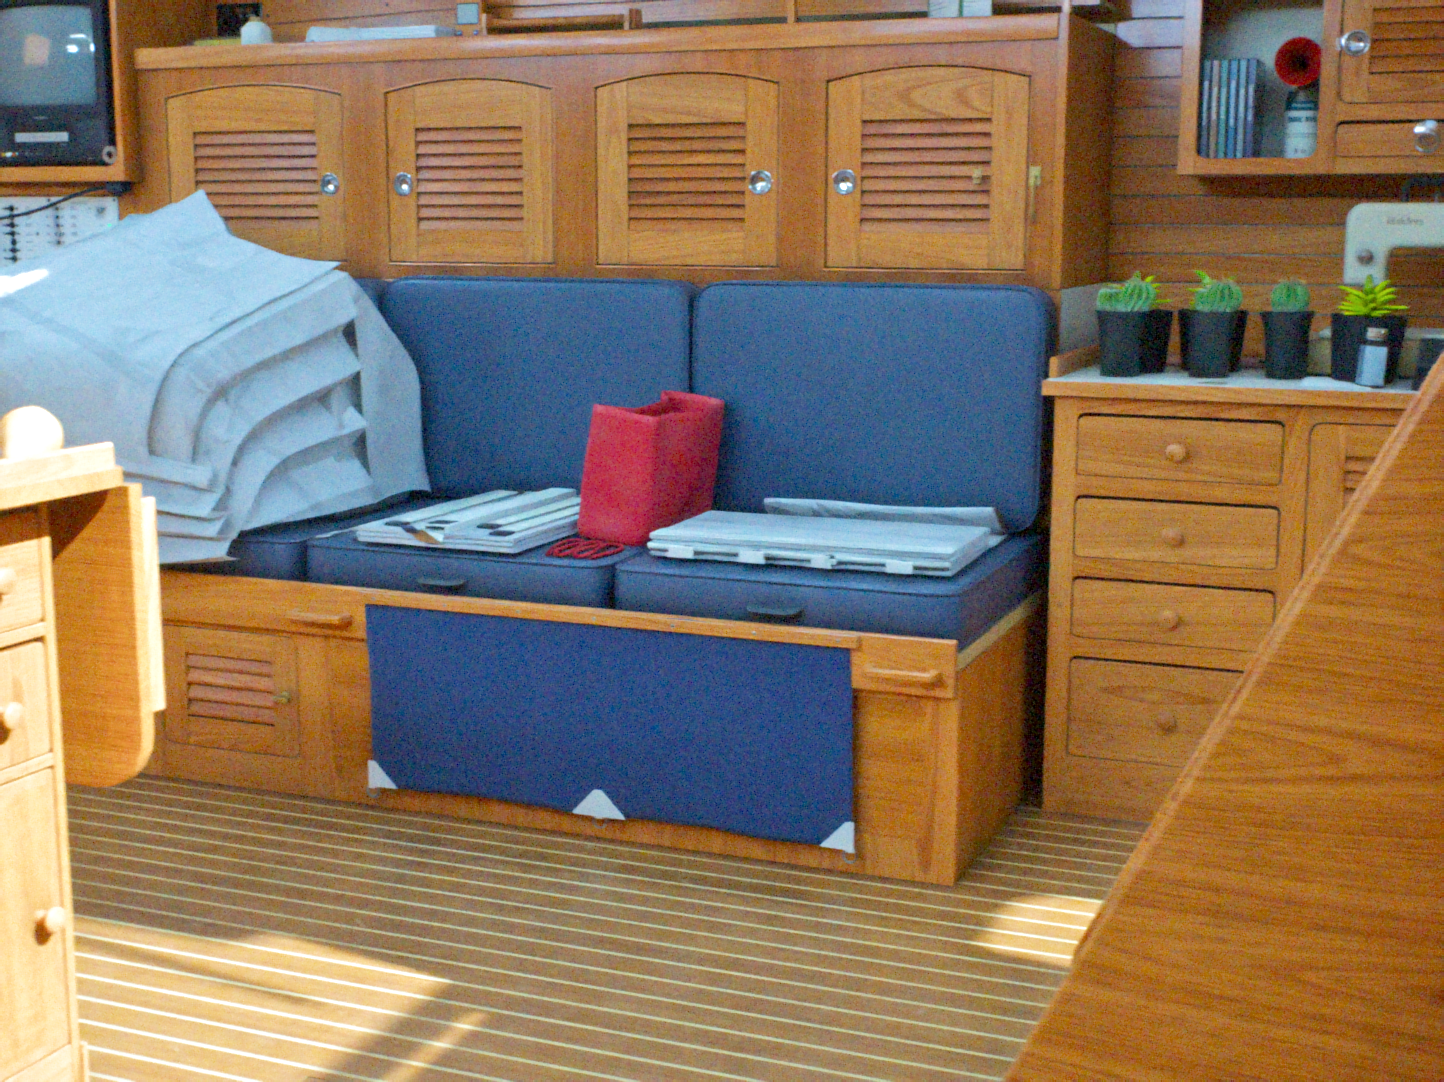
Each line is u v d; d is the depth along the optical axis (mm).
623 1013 2394
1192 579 3057
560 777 3055
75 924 2690
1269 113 3476
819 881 2870
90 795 3287
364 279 3722
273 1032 2337
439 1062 2255
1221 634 3053
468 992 2458
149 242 3533
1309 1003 1228
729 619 2926
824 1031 2343
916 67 3298
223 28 4113
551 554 3086
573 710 3026
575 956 2578
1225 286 3084
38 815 2090
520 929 2675
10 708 2004
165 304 3323
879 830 2880
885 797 2868
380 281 3741
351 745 3231
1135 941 1267
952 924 2697
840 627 2857
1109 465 3079
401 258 3754
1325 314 3508
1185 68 3317
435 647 3107
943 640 2776
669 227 3527
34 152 4020
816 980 2499
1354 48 3217
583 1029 2347
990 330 3224
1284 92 3460
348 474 3430
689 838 3009
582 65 3538
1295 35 3437
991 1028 2352
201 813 3190
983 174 3284
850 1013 2396
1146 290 3114
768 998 2441
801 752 2884
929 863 2858
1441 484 1146
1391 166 3214
